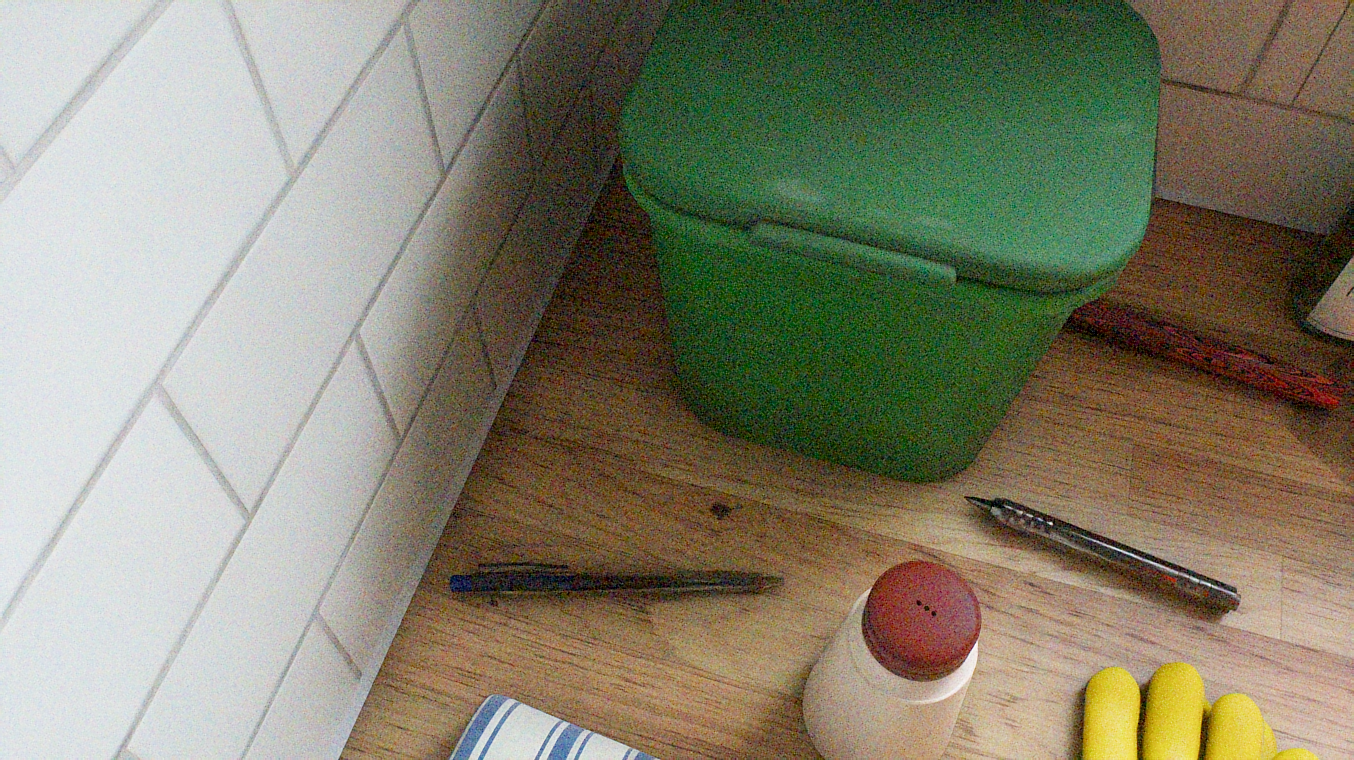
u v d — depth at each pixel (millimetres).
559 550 501
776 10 428
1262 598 486
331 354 368
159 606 305
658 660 473
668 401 545
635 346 563
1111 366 556
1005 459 526
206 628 332
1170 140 589
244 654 359
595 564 497
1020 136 390
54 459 249
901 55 414
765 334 445
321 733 436
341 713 451
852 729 413
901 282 379
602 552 501
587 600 488
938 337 411
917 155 385
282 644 384
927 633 364
